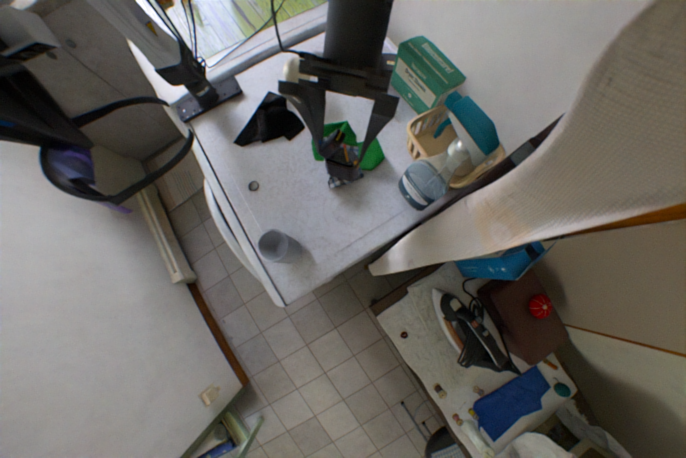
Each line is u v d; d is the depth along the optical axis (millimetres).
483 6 379
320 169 478
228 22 526
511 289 553
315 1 535
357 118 494
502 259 438
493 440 599
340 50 146
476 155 238
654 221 318
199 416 871
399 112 497
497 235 127
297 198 470
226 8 533
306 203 468
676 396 420
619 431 639
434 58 395
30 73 141
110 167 1177
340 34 140
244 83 507
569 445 597
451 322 577
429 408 1307
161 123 1308
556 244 519
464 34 448
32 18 139
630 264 375
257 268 452
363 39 141
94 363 635
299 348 1351
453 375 623
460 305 553
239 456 966
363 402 1311
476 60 464
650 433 528
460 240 165
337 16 134
